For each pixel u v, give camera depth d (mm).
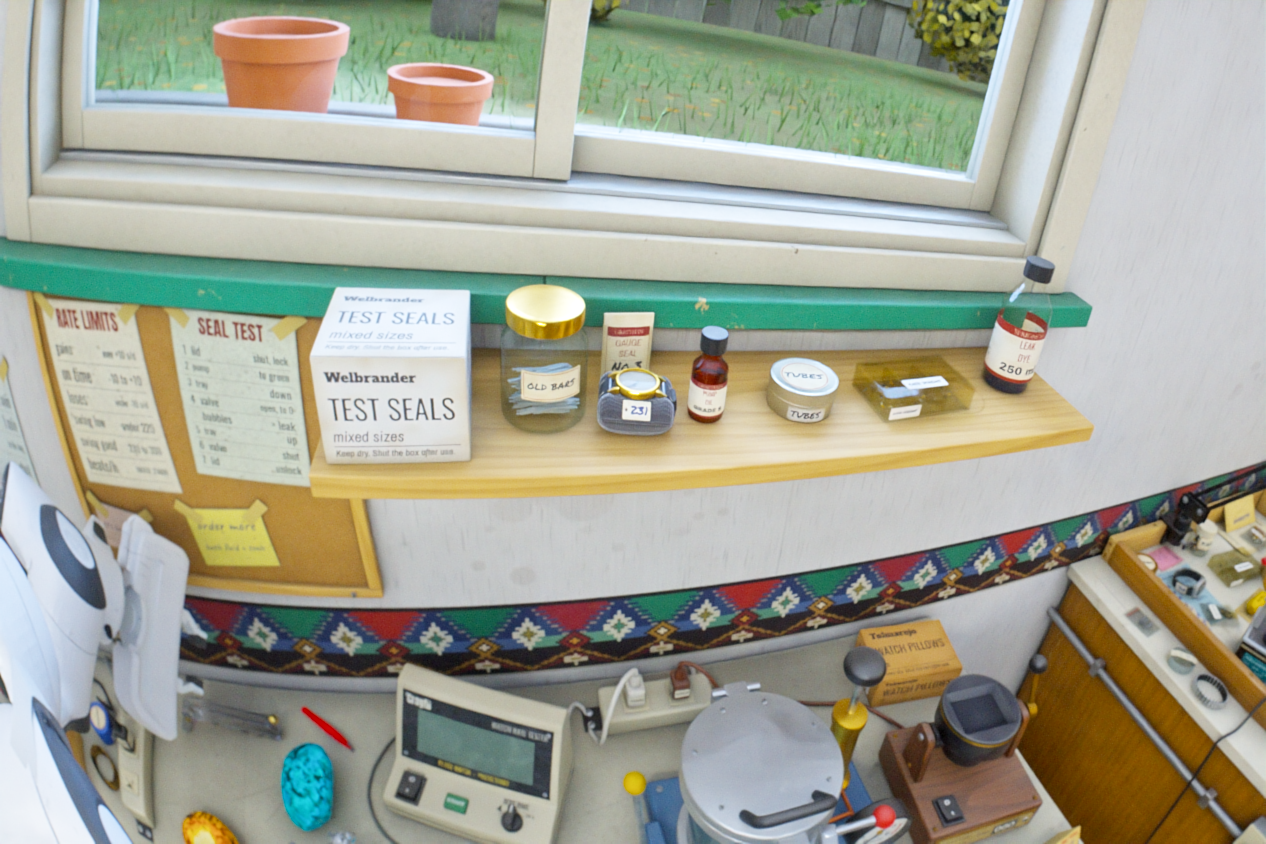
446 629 643
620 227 601
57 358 311
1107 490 1161
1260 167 1034
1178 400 1164
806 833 512
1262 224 1095
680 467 511
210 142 420
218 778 382
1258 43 925
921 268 765
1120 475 1163
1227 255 1073
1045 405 764
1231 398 1267
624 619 761
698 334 675
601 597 733
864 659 644
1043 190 829
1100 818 1072
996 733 692
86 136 332
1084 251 899
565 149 598
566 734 606
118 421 371
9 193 236
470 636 662
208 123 414
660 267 618
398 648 618
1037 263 736
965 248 804
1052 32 822
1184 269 1026
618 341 570
